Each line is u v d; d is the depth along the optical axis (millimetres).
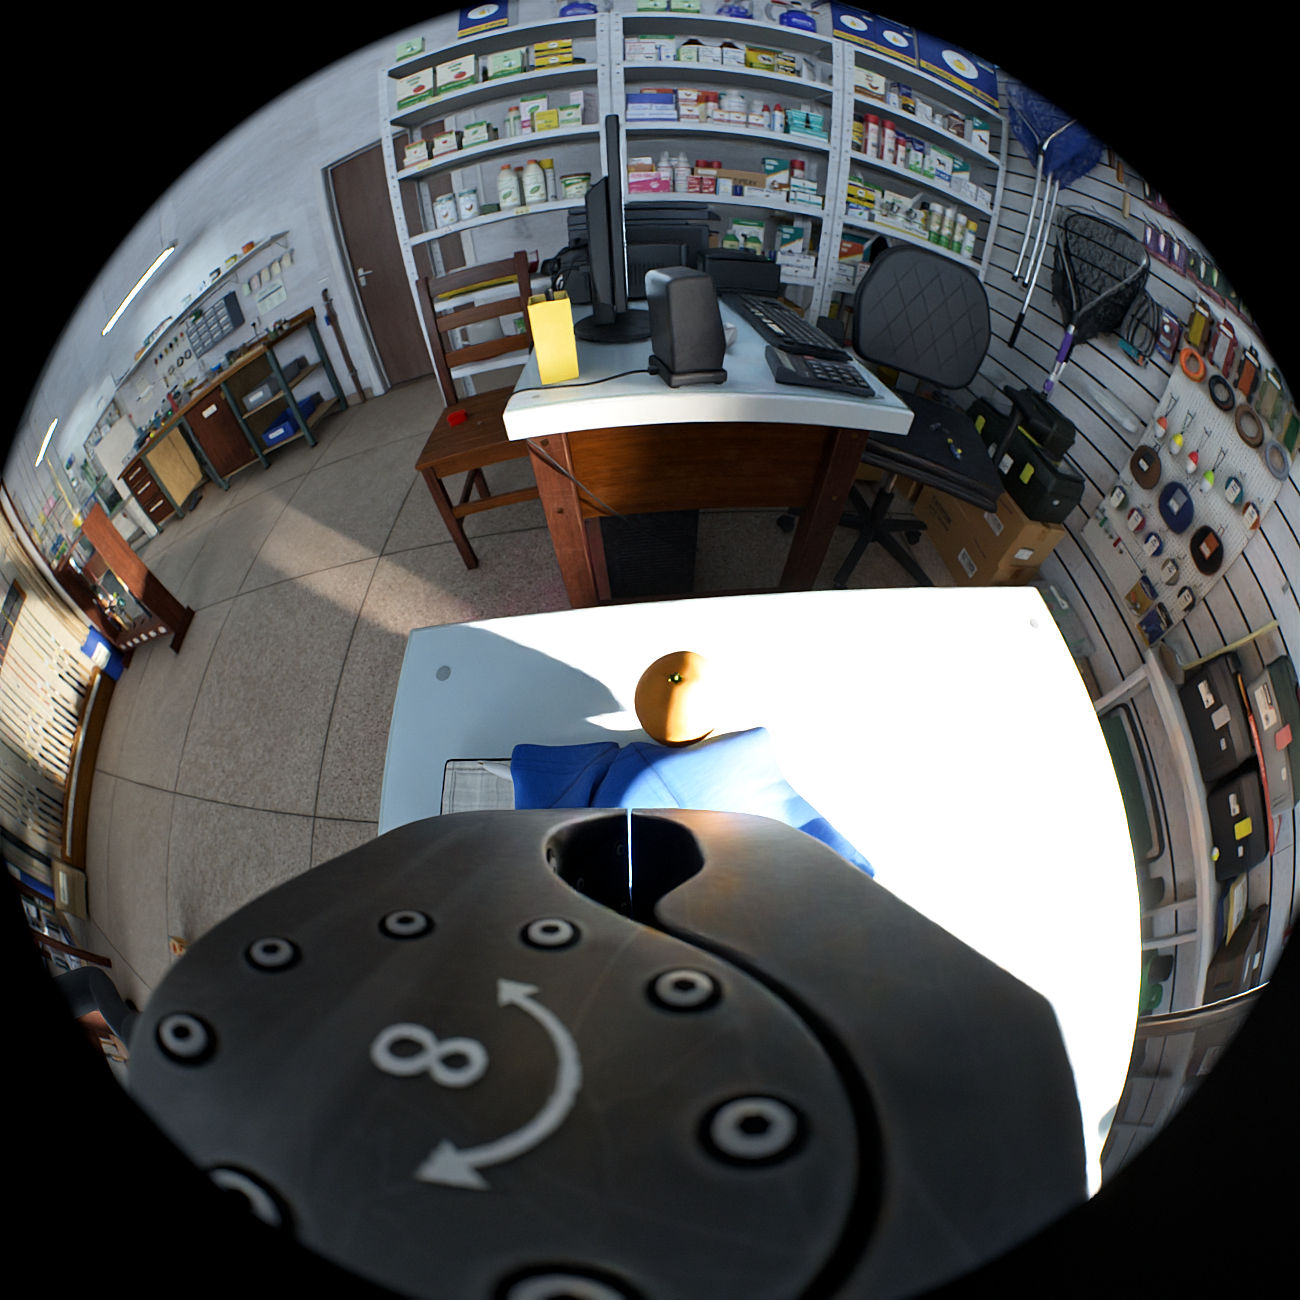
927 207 719
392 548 1422
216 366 1388
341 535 1496
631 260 676
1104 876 175
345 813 921
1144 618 693
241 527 1673
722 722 256
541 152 1091
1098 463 786
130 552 811
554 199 822
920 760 239
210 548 1624
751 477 706
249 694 1102
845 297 1380
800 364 505
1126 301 309
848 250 1003
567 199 778
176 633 1200
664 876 72
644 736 252
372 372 2188
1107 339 507
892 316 834
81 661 801
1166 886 495
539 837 55
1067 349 658
